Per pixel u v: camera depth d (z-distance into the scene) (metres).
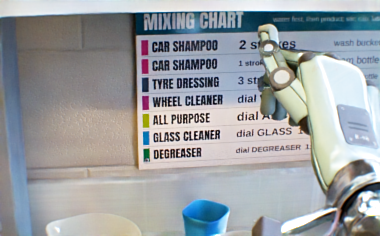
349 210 0.488
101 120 1.086
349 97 0.560
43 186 1.088
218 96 1.094
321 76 0.563
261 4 0.620
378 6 0.637
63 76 1.051
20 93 1.050
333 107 0.548
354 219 0.480
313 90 0.558
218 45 1.063
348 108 0.551
